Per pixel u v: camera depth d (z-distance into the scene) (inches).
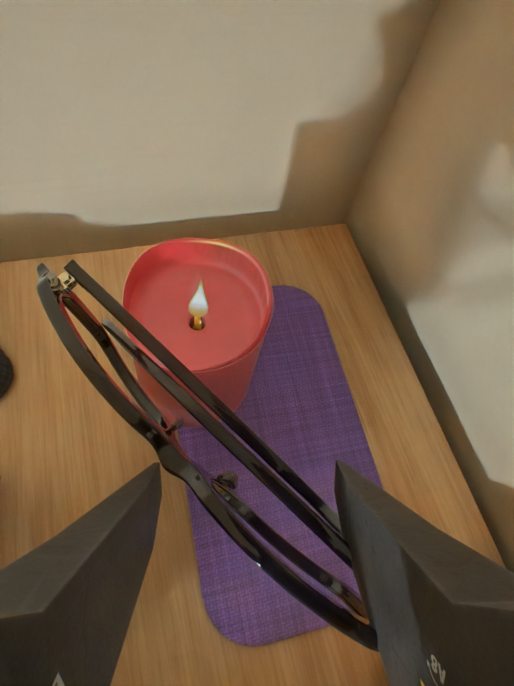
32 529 9.71
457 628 2.54
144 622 9.20
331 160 14.38
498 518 11.90
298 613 9.62
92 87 10.35
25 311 12.16
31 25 8.96
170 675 8.85
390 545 3.35
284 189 14.97
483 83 9.95
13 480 10.12
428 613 2.85
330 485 11.04
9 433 10.59
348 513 4.21
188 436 11.11
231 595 9.60
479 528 11.13
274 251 14.45
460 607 2.50
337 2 10.15
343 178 15.26
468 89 10.39
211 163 13.21
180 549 9.94
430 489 11.43
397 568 3.25
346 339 13.24
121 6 9.09
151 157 12.46
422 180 12.50
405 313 14.41
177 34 9.84
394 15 10.76
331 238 15.09
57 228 13.81
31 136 11.00
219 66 10.72
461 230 11.39
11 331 11.83
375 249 15.48
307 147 13.65
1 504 9.85
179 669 8.92
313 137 13.37
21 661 2.35
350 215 16.74
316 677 9.18
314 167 14.45
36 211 13.03
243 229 16.20
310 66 11.35
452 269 11.96
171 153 12.53
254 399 11.83
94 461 10.57
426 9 10.84
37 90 10.09
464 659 2.49
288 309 13.36
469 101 10.42
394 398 12.53
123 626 3.69
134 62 10.12
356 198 16.11
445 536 3.28
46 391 11.20
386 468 11.53
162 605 9.39
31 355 11.59
